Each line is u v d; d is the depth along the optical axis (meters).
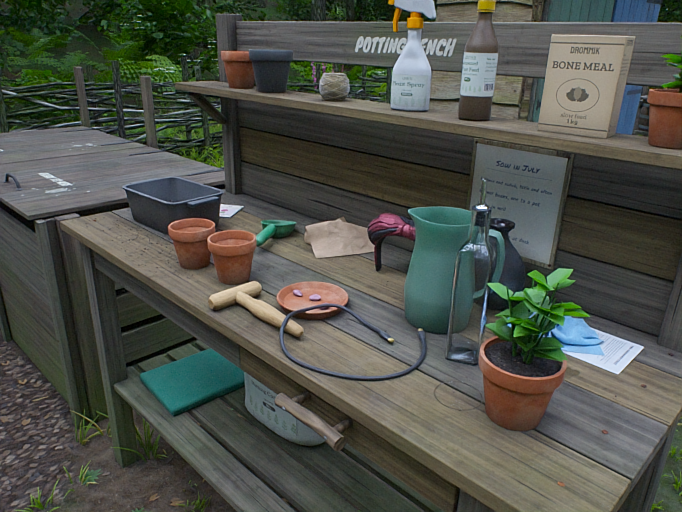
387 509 1.298
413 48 1.117
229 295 1.083
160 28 9.912
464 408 0.811
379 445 0.859
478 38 0.998
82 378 1.992
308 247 1.414
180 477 1.815
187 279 1.212
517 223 1.162
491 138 0.979
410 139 1.311
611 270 1.052
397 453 0.833
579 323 1.062
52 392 2.222
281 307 1.098
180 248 1.236
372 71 8.861
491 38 0.997
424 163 1.300
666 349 0.986
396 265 1.317
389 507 1.303
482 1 0.985
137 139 5.253
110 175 2.220
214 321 1.051
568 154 1.051
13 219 2.069
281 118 1.625
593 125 0.900
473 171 1.207
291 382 0.993
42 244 1.750
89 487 1.764
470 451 0.727
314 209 1.623
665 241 0.972
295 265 1.301
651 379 0.896
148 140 2.799
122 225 1.538
